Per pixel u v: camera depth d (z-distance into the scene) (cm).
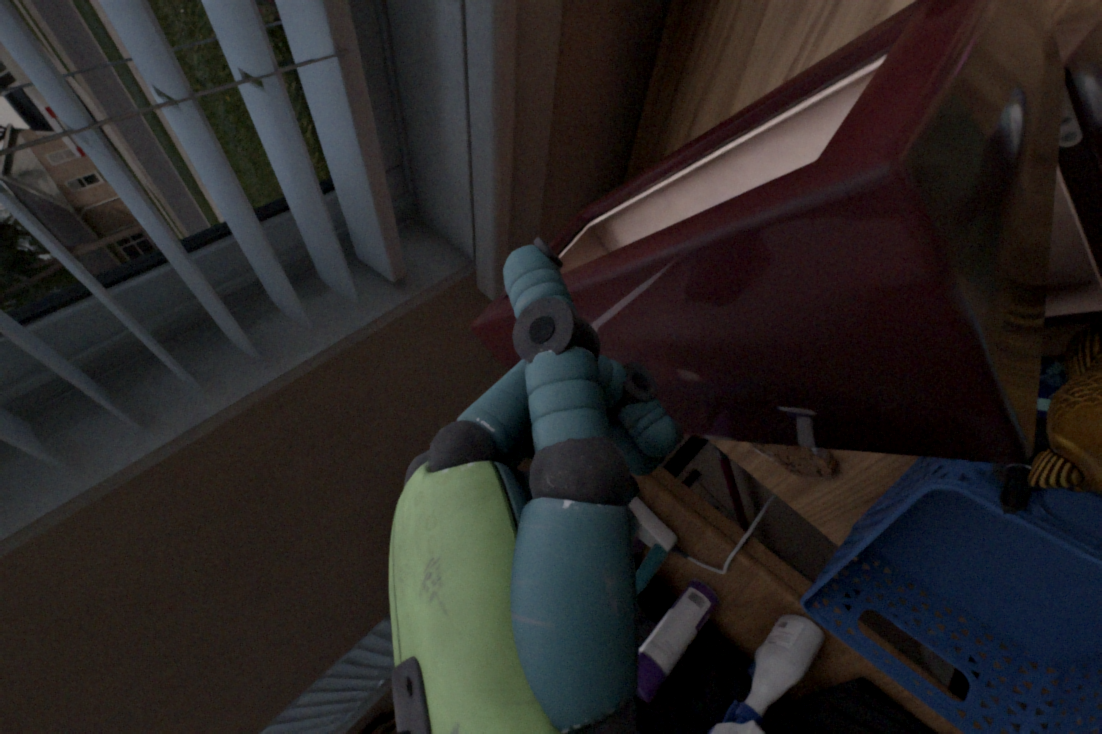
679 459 105.6
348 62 26.8
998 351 12.1
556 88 37.9
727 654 96.2
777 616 80.4
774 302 14.3
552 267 12.1
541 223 48.9
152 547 38.1
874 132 11.4
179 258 27.7
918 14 15.7
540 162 40.4
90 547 33.6
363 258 41.5
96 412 33.4
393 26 33.3
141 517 35.3
